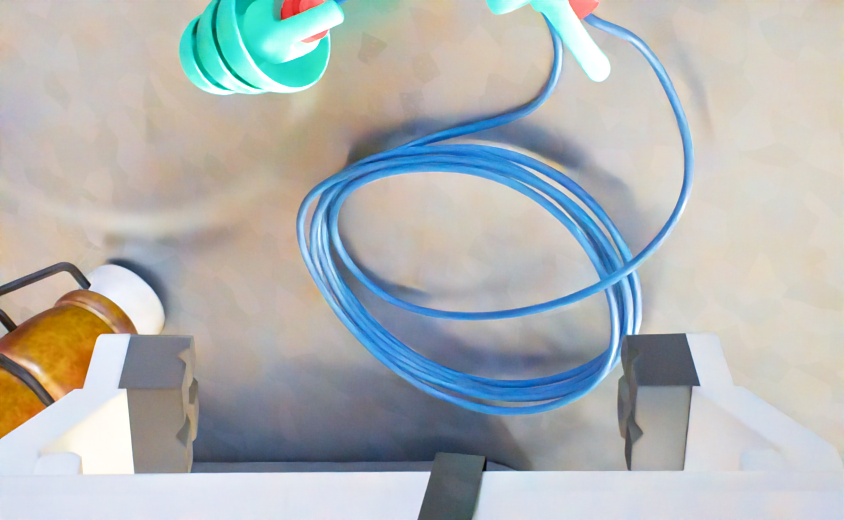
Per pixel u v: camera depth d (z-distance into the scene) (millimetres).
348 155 423
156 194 466
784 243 377
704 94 363
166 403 249
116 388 247
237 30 374
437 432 470
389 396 471
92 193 478
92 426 241
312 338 471
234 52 377
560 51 371
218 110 435
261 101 426
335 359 472
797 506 211
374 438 485
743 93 359
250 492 212
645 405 251
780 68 351
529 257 415
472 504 206
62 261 503
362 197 430
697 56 359
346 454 495
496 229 415
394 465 476
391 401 471
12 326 466
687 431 254
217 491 212
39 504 209
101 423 243
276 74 395
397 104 406
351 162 424
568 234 405
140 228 478
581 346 425
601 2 362
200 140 445
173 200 464
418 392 464
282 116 426
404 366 445
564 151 390
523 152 396
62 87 458
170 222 470
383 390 470
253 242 459
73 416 240
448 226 422
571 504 210
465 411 460
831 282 377
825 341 388
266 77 378
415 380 445
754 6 345
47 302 519
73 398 244
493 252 420
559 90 381
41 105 466
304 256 436
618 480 216
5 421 439
